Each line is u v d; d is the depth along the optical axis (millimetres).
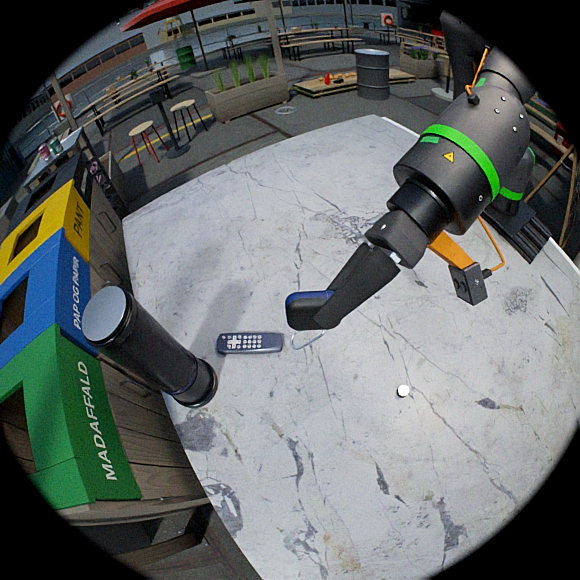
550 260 662
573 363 472
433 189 228
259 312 715
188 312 743
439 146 217
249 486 491
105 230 1172
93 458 375
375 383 581
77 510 272
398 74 3608
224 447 544
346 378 598
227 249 844
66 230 727
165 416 841
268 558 389
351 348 633
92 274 827
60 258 610
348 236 810
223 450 541
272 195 954
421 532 374
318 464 504
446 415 511
